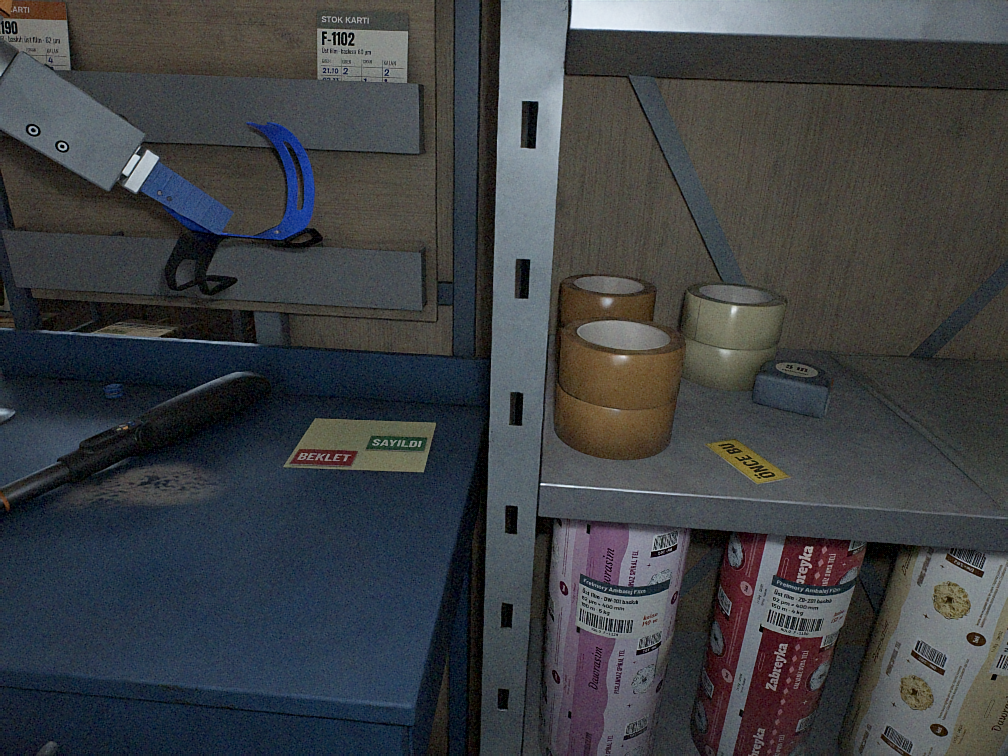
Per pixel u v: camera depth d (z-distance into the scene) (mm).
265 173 789
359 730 458
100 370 907
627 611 655
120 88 731
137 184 485
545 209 419
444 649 644
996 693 653
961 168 788
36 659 457
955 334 803
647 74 692
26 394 866
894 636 717
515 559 526
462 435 802
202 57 744
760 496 493
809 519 491
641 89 723
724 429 599
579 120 801
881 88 762
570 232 854
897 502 492
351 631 492
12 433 763
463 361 859
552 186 413
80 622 491
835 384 717
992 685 650
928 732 698
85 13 736
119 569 548
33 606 504
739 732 754
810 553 643
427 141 760
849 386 713
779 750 748
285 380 890
